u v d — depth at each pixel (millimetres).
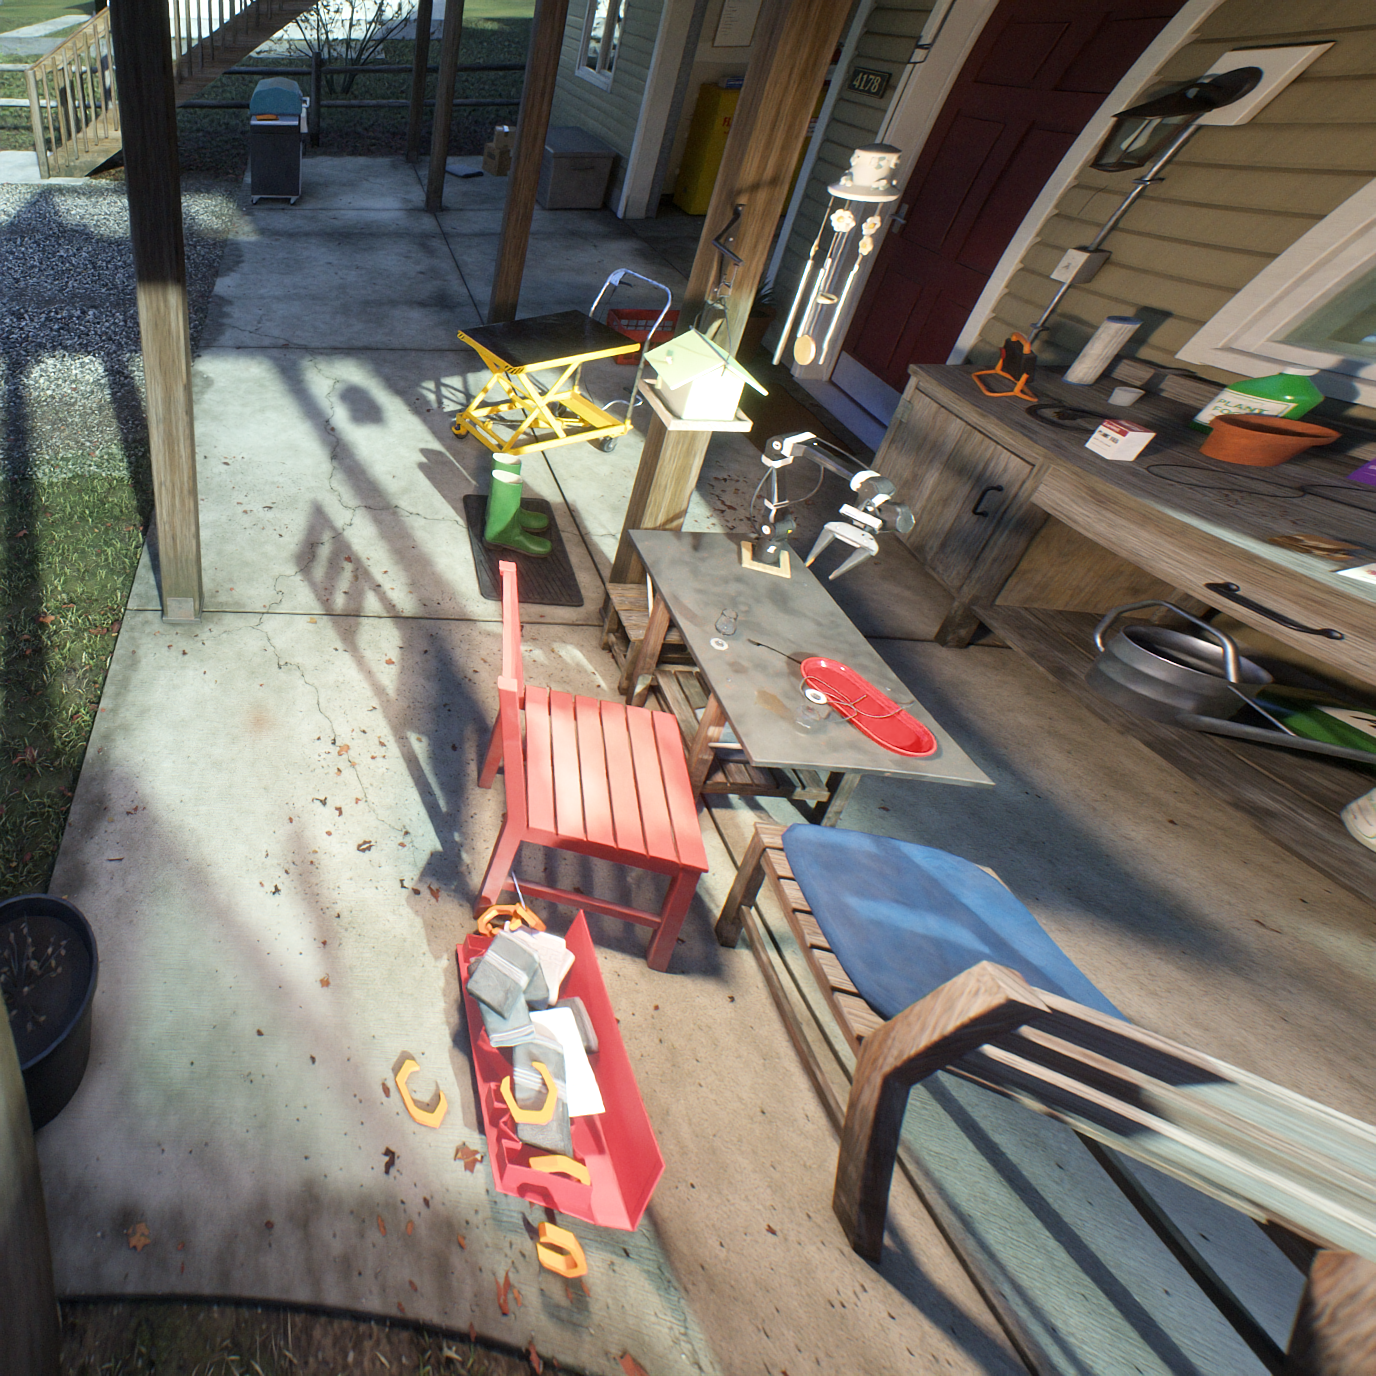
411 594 3394
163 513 2993
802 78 2194
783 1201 1909
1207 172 3123
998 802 2667
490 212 8066
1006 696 3007
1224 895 2552
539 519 3733
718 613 2504
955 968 1809
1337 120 2953
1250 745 2692
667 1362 1752
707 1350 1769
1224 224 3068
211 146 10738
